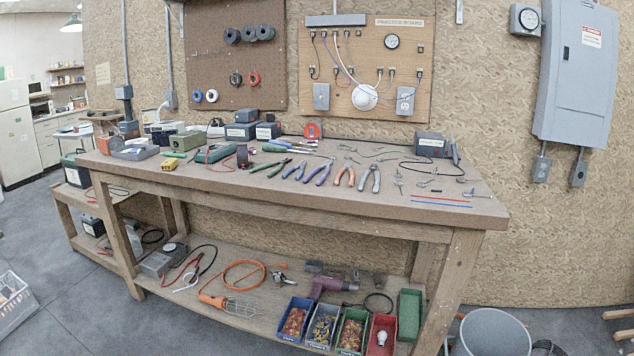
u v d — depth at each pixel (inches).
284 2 43.39
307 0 42.87
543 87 33.13
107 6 56.87
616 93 28.83
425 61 39.66
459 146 42.78
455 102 40.78
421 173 31.94
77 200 54.64
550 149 37.02
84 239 66.46
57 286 52.35
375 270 56.14
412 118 43.31
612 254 36.07
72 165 58.62
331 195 26.61
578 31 26.54
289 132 52.17
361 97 39.78
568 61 28.80
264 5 44.46
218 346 44.84
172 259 55.98
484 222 22.04
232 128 46.92
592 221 36.77
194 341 45.34
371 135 47.32
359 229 28.74
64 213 63.93
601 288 38.67
